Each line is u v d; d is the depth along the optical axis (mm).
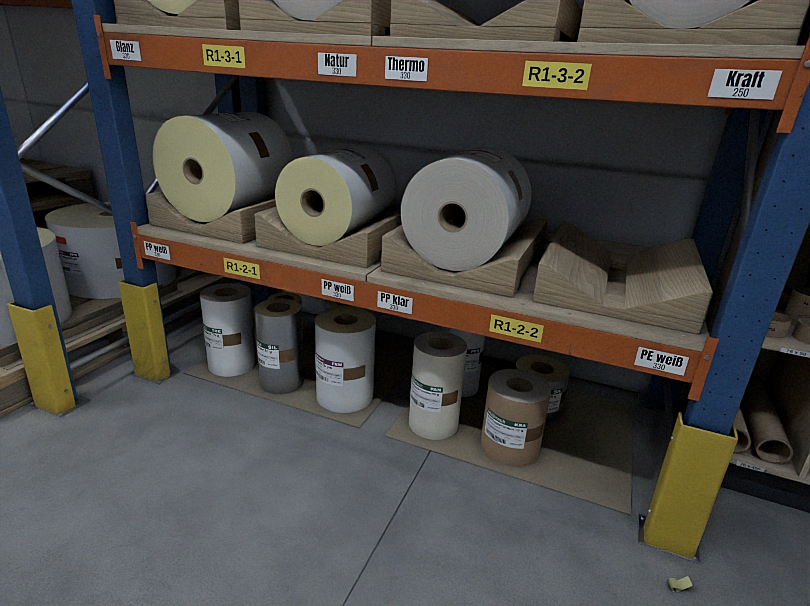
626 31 1106
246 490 1554
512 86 1185
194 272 2738
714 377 1241
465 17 1577
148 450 1692
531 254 1582
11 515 1438
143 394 1969
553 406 1928
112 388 1995
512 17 1179
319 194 1685
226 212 1729
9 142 1531
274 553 1361
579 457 1764
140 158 2746
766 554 1453
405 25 1272
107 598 1233
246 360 2117
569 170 1951
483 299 1399
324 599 1252
